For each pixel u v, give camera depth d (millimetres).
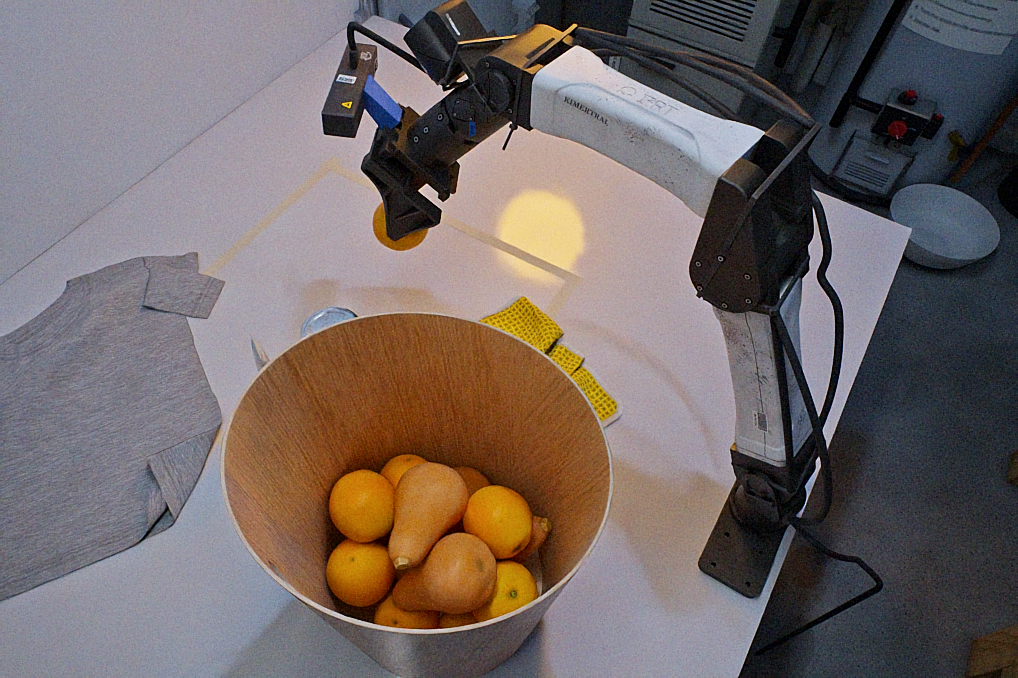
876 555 1578
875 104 1913
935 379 1849
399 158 700
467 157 1141
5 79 847
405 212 751
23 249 973
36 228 975
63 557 761
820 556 1573
